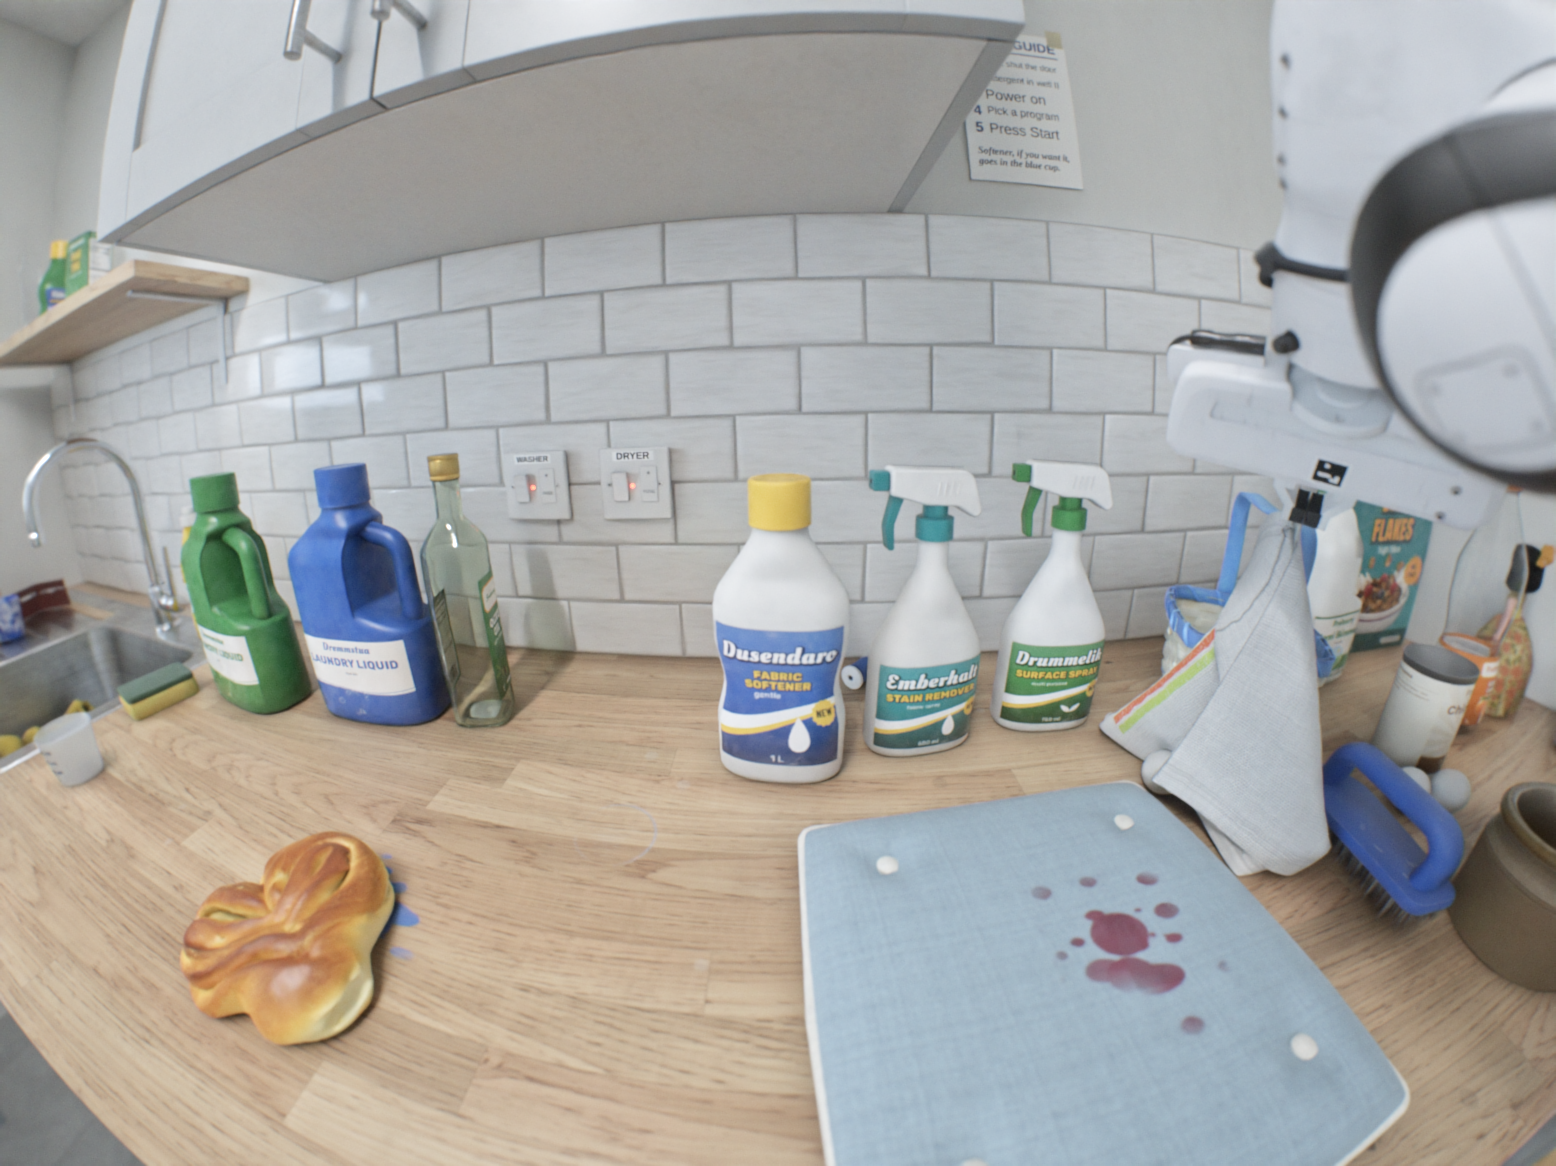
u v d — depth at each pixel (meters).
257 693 0.442
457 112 0.275
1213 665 0.297
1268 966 0.141
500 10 0.222
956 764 0.410
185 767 0.338
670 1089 0.168
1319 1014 0.106
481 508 0.629
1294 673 0.232
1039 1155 0.101
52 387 0.703
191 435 0.666
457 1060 0.168
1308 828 0.201
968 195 0.513
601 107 0.298
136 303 0.505
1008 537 0.576
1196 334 0.229
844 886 0.267
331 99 0.238
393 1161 0.109
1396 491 0.163
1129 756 0.376
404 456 0.627
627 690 0.565
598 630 0.644
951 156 0.506
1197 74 0.439
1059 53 0.459
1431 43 0.054
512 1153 0.127
